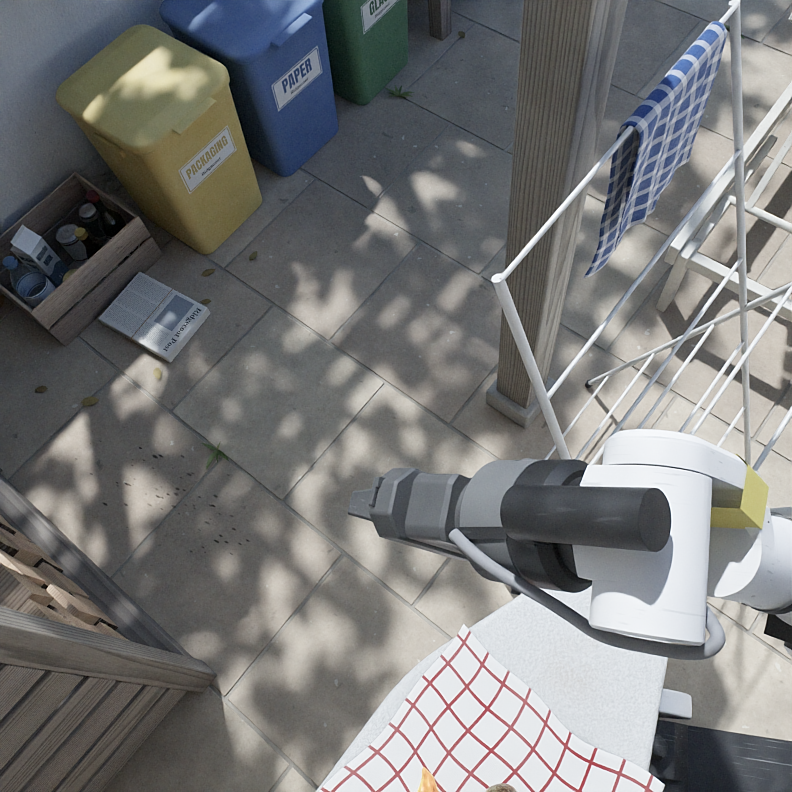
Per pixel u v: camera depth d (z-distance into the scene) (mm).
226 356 2197
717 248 2222
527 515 434
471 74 2616
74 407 2165
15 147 2148
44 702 1190
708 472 434
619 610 414
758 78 2499
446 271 2265
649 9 2685
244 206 2362
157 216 2335
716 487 472
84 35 2127
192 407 2133
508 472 501
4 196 2206
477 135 2492
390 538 553
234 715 1766
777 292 1306
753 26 2605
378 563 1895
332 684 1778
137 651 1406
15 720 1147
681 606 407
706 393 1426
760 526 473
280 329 2223
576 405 2040
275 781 1698
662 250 1063
